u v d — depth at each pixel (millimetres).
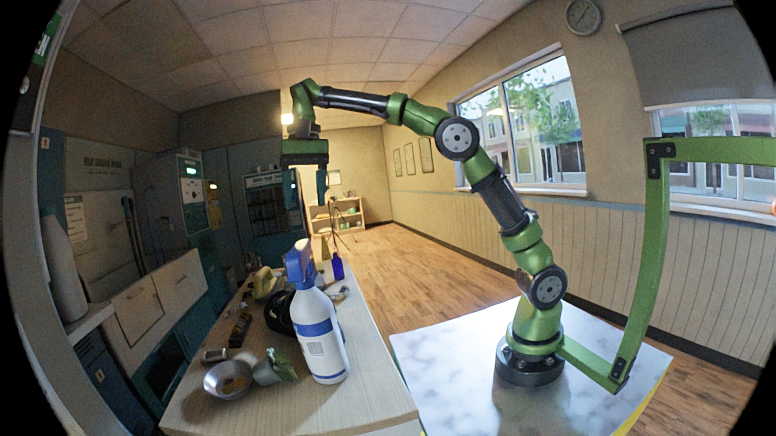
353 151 6357
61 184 330
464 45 2421
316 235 5851
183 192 1805
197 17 1030
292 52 2102
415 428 287
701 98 482
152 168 1591
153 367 925
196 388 267
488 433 295
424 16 1813
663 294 895
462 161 396
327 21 1705
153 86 1560
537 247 385
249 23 1397
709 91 409
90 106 741
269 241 2854
